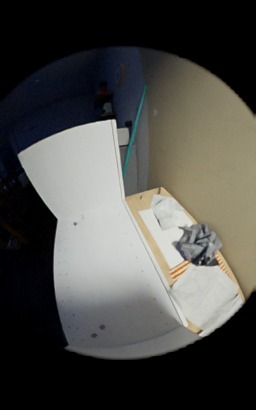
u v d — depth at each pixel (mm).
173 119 292
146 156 656
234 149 126
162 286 198
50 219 1261
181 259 260
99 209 458
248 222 123
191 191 368
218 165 204
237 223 167
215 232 267
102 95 668
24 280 528
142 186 912
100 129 250
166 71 122
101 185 393
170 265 254
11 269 568
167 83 176
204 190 296
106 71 462
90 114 2007
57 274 236
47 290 526
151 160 613
